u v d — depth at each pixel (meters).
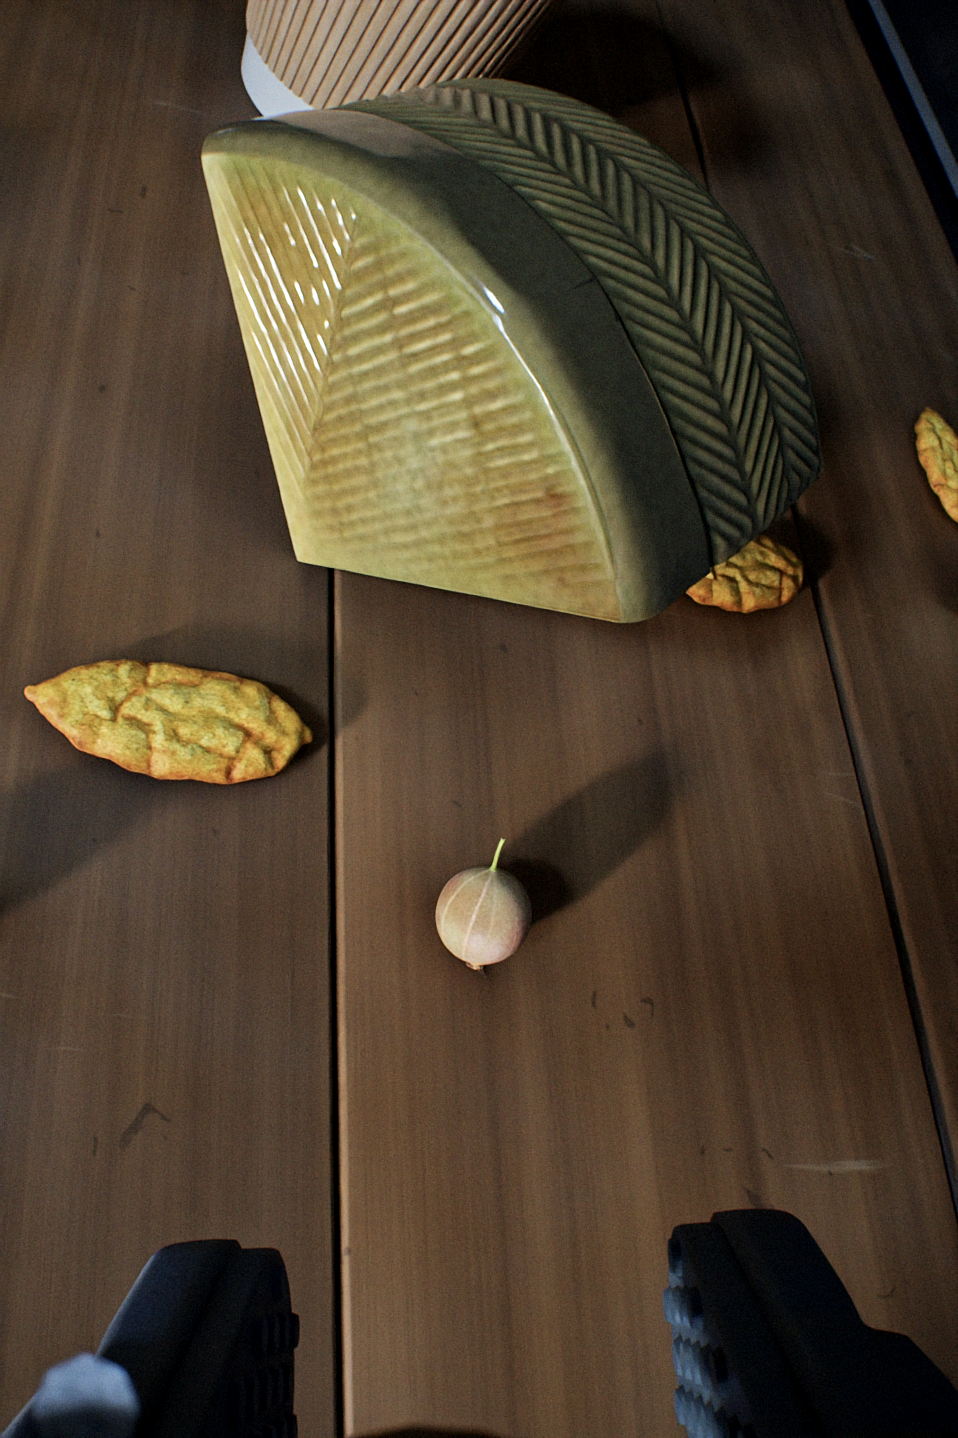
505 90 0.258
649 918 0.271
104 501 0.257
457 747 0.269
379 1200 0.212
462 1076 0.232
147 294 0.292
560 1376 0.212
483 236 0.206
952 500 0.415
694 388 0.229
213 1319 0.078
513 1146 0.229
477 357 0.210
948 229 0.712
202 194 0.320
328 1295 0.201
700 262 0.240
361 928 0.237
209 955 0.220
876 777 0.333
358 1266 0.205
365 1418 0.193
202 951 0.220
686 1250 0.085
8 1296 0.179
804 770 0.319
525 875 0.261
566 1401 0.210
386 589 0.282
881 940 0.302
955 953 0.313
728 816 0.298
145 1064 0.205
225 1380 0.071
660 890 0.277
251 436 0.286
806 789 0.316
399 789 0.257
